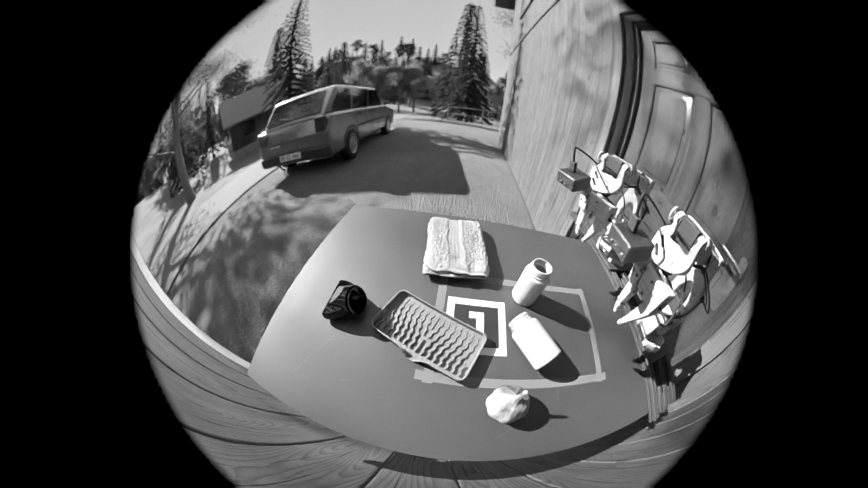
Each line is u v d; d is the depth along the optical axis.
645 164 0.523
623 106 0.506
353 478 0.116
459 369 0.243
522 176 2.426
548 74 1.291
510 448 0.157
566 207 1.241
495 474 0.203
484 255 0.375
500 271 0.385
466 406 0.206
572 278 0.383
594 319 0.306
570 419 0.176
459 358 0.254
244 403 0.149
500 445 0.162
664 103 0.232
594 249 0.459
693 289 0.120
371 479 0.134
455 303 0.325
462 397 0.216
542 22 0.906
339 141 2.458
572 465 0.160
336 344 0.250
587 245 0.481
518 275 0.380
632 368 0.215
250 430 0.085
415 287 0.343
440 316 0.301
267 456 0.058
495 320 0.306
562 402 0.200
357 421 0.174
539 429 0.174
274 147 2.066
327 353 0.237
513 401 0.177
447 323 0.293
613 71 0.416
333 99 2.001
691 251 0.080
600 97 0.643
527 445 0.157
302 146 2.187
